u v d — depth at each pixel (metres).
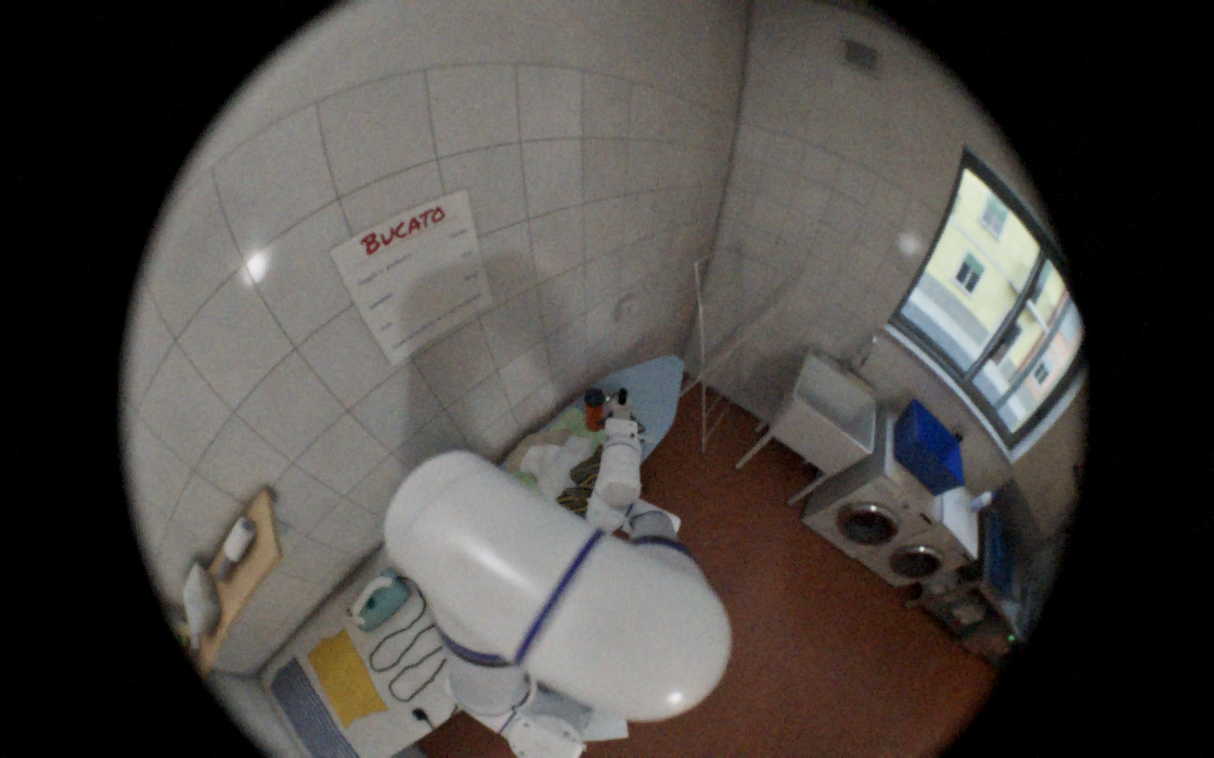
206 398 0.159
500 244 0.585
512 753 0.753
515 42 0.231
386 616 0.580
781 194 1.072
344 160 0.213
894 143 0.435
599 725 0.482
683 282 1.552
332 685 0.354
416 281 0.474
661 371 1.280
